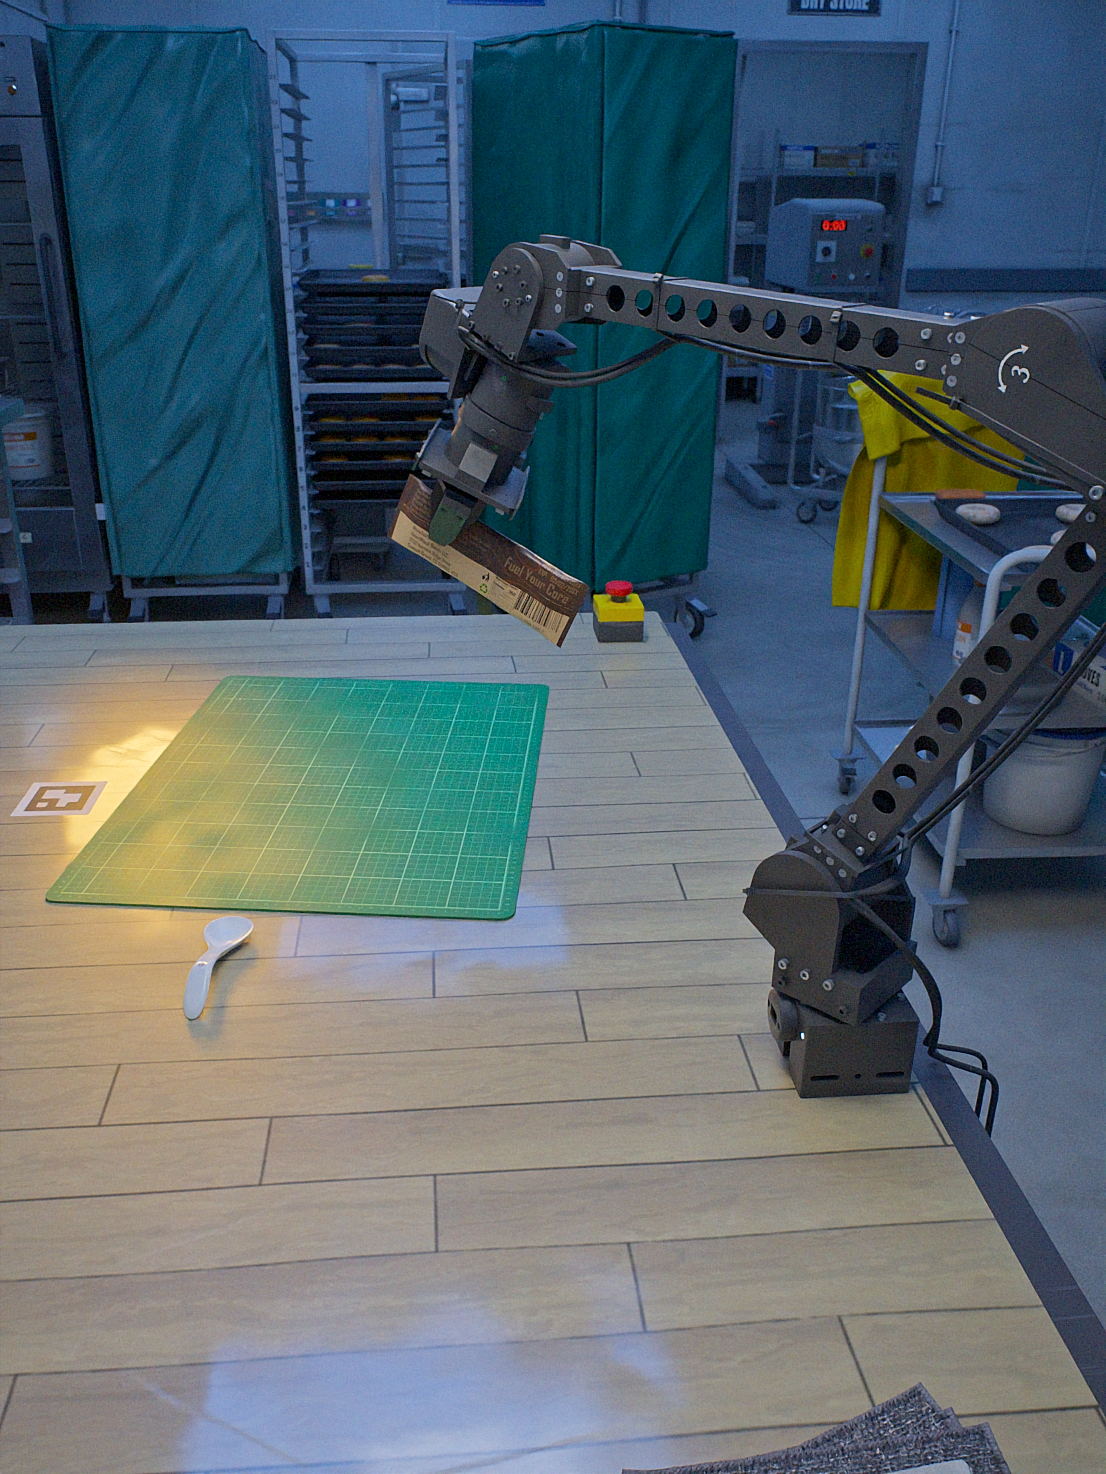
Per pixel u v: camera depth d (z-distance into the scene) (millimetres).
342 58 4048
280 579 4078
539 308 915
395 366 3868
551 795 1394
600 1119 909
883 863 919
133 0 6211
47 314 3708
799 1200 837
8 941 1119
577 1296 763
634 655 1815
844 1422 681
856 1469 654
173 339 3707
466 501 996
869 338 762
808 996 916
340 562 5017
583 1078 951
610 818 1344
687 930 1141
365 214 6672
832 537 5419
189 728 1555
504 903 1178
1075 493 2849
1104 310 693
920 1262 789
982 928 2549
